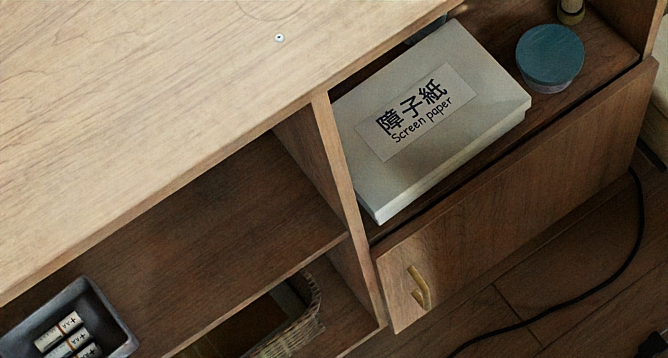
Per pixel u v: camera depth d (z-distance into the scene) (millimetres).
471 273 1372
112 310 1035
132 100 810
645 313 1406
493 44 1201
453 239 1221
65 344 1039
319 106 828
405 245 1140
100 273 1084
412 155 1105
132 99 810
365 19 813
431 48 1151
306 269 1288
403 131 1117
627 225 1456
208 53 818
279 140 1119
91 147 798
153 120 801
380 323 1366
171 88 810
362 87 1143
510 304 1432
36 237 775
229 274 1067
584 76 1173
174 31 829
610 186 1480
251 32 821
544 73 1135
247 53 814
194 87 808
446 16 1210
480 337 1414
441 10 819
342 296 1406
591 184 1382
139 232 1096
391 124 1121
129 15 840
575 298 1420
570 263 1445
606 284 1422
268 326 1376
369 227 1134
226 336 1377
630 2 1125
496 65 1134
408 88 1136
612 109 1197
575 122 1158
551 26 1155
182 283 1069
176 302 1062
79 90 819
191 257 1079
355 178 1103
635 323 1402
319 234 1073
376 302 1289
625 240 1448
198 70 813
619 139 1302
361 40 807
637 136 1338
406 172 1099
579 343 1401
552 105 1164
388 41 808
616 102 1187
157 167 785
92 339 1054
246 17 827
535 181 1234
